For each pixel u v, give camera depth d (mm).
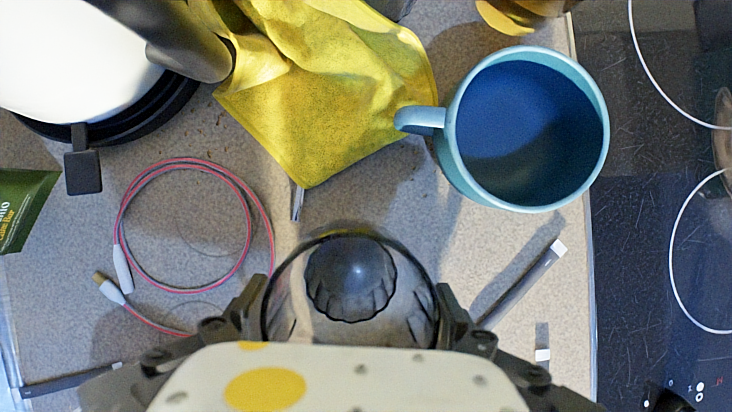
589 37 295
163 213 294
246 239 292
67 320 293
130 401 110
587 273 305
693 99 300
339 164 278
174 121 292
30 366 293
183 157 288
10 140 288
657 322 304
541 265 298
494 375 112
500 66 258
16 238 277
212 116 293
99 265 293
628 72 297
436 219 301
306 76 276
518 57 241
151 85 257
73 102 220
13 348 289
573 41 296
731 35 300
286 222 297
